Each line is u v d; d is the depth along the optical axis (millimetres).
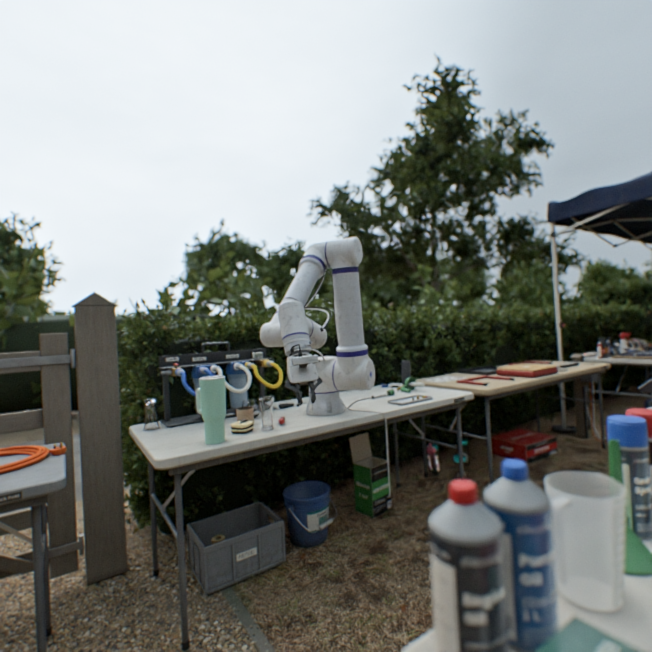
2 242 35968
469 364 3907
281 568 2004
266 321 2705
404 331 3344
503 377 2905
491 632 447
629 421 771
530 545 509
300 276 1855
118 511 2025
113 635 1612
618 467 701
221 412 1607
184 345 2440
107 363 2022
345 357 1966
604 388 5649
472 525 458
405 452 3299
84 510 1945
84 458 1952
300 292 1783
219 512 2514
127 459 2248
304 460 2870
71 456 1935
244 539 1914
